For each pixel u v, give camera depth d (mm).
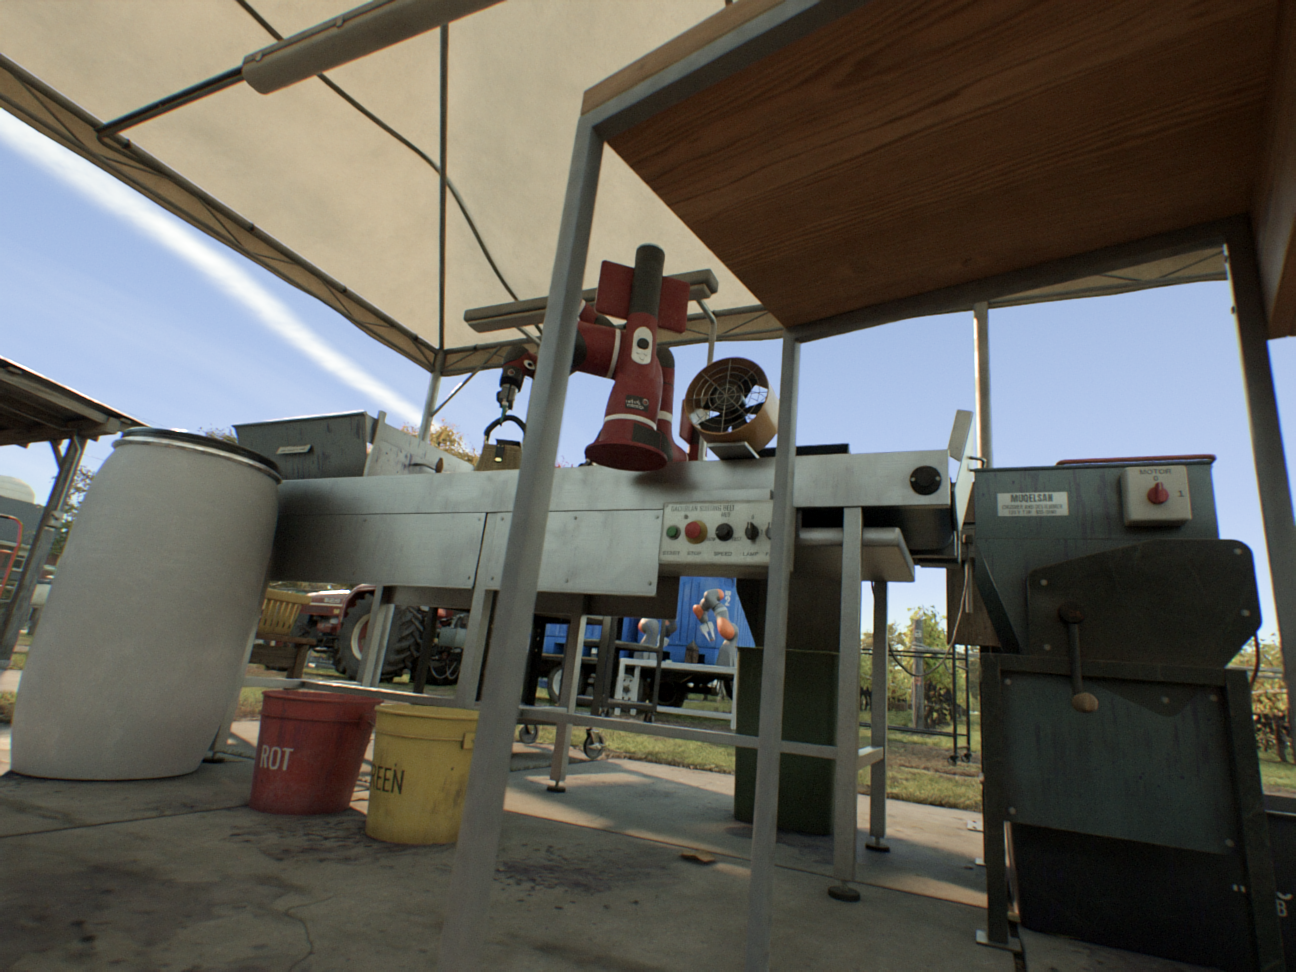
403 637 8847
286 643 9904
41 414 5552
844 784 1392
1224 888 1160
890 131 686
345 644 9149
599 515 1812
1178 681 1163
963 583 2499
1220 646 1173
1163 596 1225
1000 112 652
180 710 1844
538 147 2793
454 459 2644
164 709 1811
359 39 1893
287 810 1575
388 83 2654
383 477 2181
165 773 1839
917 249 859
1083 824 1177
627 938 1028
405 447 2415
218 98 2483
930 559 2018
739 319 3339
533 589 574
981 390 2707
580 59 2463
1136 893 1205
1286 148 549
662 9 2276
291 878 1149
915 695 9632
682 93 637
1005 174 726
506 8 2428
